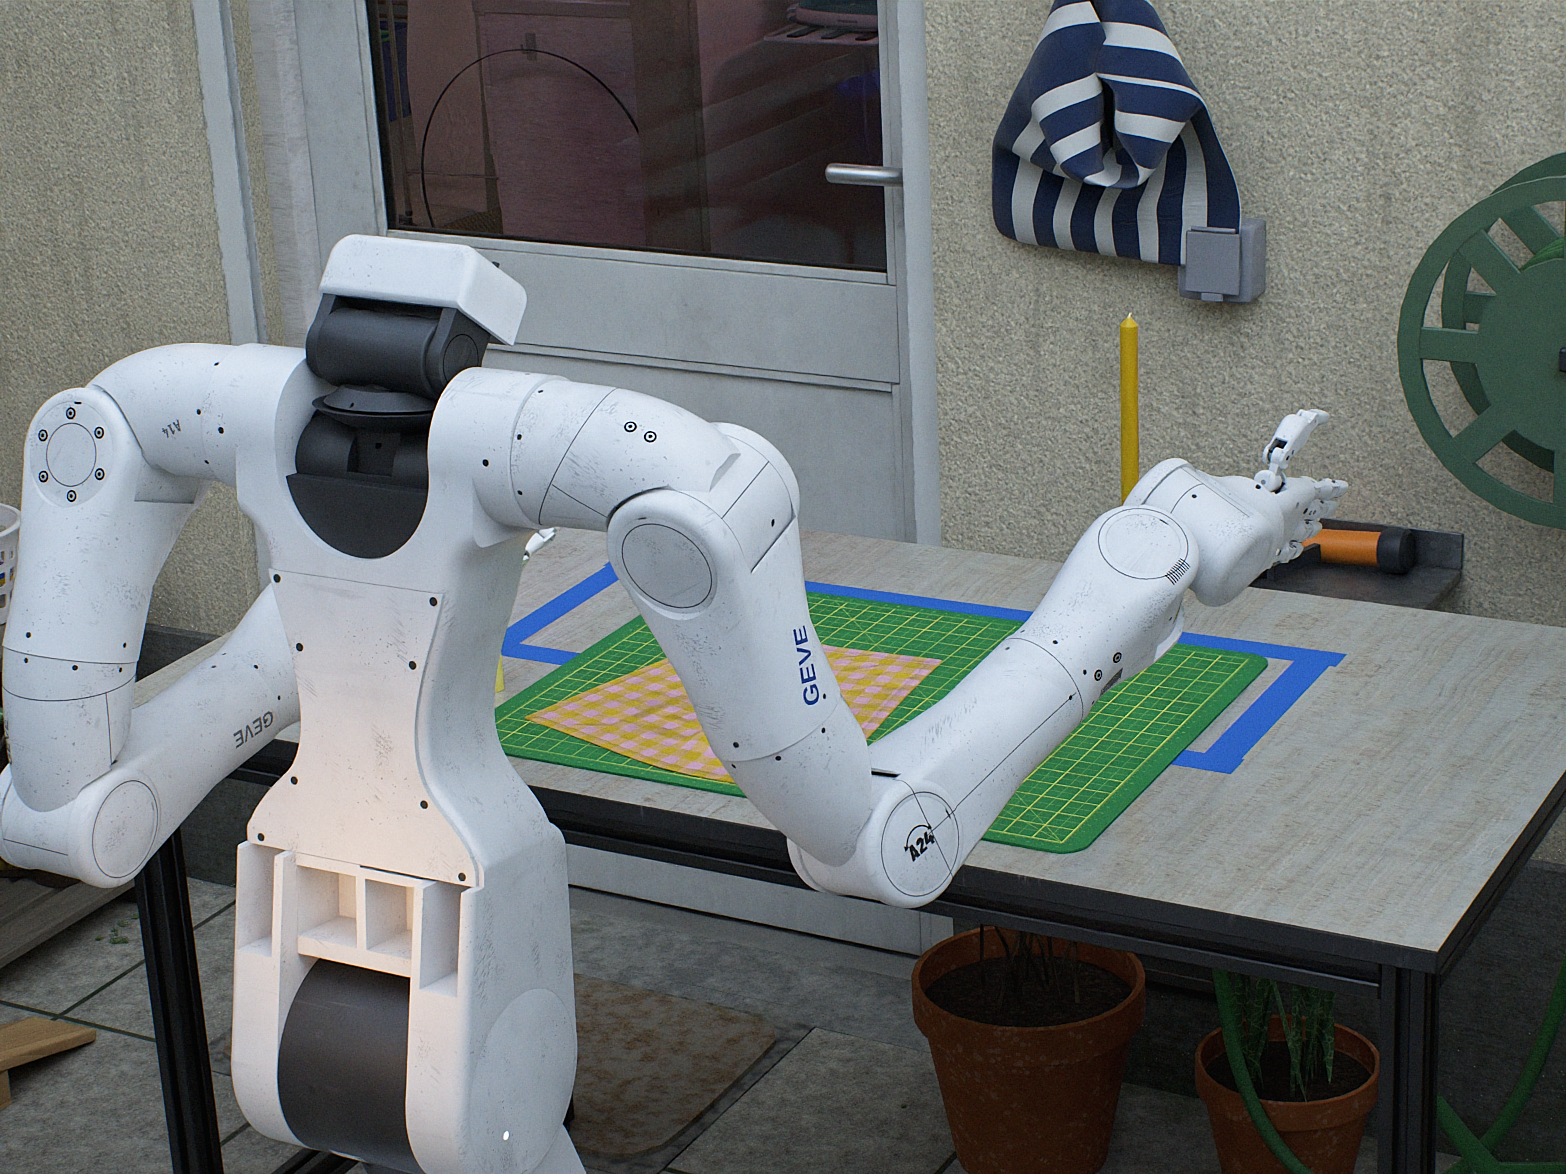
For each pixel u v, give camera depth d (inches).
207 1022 152.48
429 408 79.23
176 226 153.81
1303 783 97.85
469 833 80.26
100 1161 140.25
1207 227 124.29
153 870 111.35
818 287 144.60
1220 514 87.17
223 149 151.90
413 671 79.67
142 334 157.34
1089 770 99.38
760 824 96.95
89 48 152.76
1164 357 129.20
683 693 107.31
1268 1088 129.86
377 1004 82.54
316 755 81.80
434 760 80.63
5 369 162.97
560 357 153.92
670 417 76.24
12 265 160.23
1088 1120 132.20
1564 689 104.09
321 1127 83.32
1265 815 95.70
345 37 153.41
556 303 152.40
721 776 100.29
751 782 78.16
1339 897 90.06
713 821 97.60
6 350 162.47
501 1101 82.32
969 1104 132.24
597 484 75.96
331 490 80.15
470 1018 80.42
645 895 162.25
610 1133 139.39
